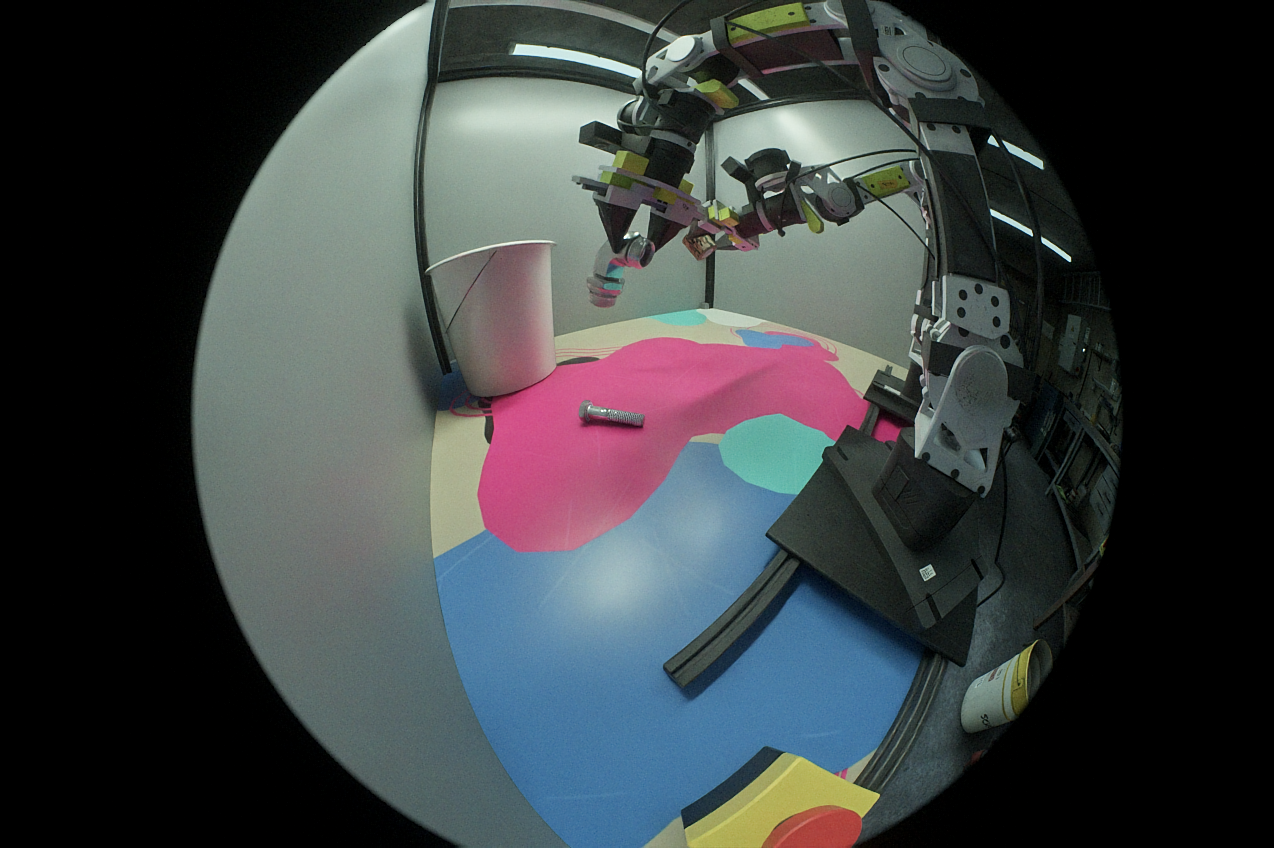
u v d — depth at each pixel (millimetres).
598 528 222
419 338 382
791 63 74
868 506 177
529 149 447
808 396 425
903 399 345
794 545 170
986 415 77
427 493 229
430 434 323
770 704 90
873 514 169
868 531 165
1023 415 1149
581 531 218
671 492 258
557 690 102
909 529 134
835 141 417
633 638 140
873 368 567
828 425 348
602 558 196
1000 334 57
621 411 352
